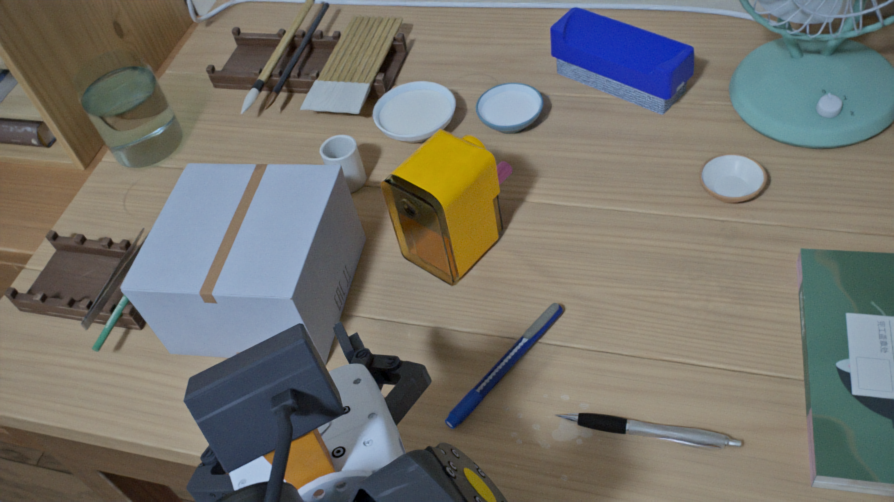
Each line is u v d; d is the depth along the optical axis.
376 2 1.084
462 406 0.681
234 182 0.763
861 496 0.599
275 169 0.765
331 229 0.741
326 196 0.730
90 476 0.941
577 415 0.662
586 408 0.677
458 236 0.739
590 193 0.823
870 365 0.639
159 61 1.127
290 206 0.730
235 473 0.489
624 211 0.802
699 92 0.890
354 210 0.794
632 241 0.777
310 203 0.728
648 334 0.712
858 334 0.657
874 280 0.687
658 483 0.629
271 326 0.704
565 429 0.668
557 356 0.712
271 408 0.401
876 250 0.729
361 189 0.878
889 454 0.595
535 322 0.721
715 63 0.915
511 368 0.712
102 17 1.014
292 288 0.670
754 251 0.749
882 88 0.814
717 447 0.630
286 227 0.715
